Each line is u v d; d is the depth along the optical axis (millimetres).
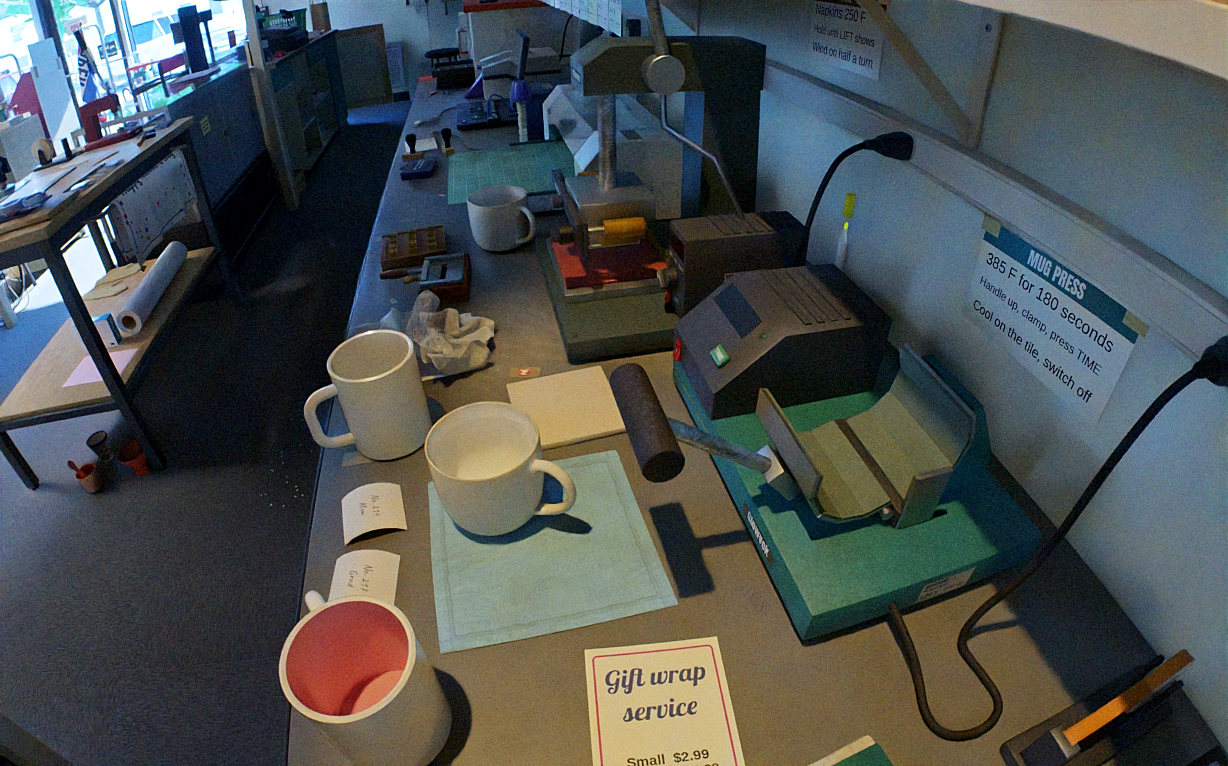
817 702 382
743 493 488
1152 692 296
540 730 370
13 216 1204
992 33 455
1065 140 419
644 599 451
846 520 432
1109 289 381
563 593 455
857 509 436
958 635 414
